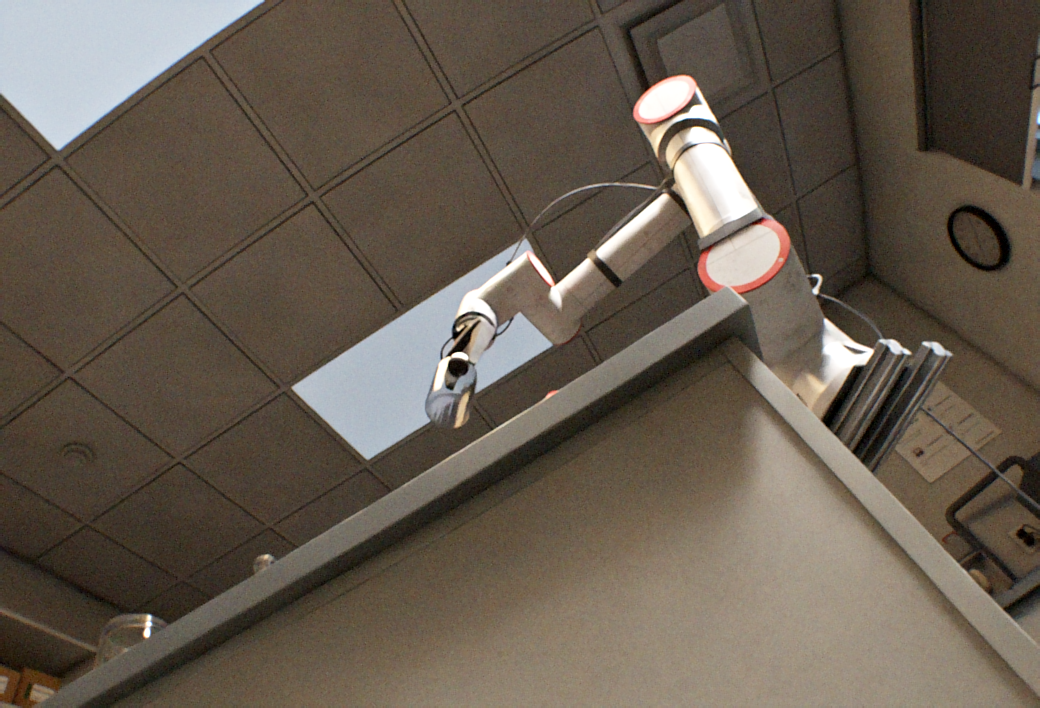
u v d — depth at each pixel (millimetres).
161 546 2878
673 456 446
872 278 3392
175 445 2589
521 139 2341
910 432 2718
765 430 426
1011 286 2377
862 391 694
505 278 1127
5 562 2558
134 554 2852
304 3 1841
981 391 2680
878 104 2546
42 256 1979
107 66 1755
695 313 497
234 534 2986
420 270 2518
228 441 2670
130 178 1950
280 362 2539
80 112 1797
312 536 3164
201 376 2452
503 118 2272
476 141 2298
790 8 2361
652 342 497
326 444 2857
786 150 2763
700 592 372
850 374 693
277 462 2823
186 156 1977
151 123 1881
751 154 2708
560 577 421
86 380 2285
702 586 374
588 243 2704
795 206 2972
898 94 2393
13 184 1827
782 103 2607
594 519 440
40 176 1849
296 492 2961
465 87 2163
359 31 1944
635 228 1155
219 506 2856
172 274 2189
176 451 2608
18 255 1949
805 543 362
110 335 2222
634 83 2360
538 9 2083
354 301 2497
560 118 2342
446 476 498
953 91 2075
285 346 2506
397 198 2317
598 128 2414
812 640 324
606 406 490
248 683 468
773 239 728
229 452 2704
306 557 504
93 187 1922
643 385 491
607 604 393
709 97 2471
